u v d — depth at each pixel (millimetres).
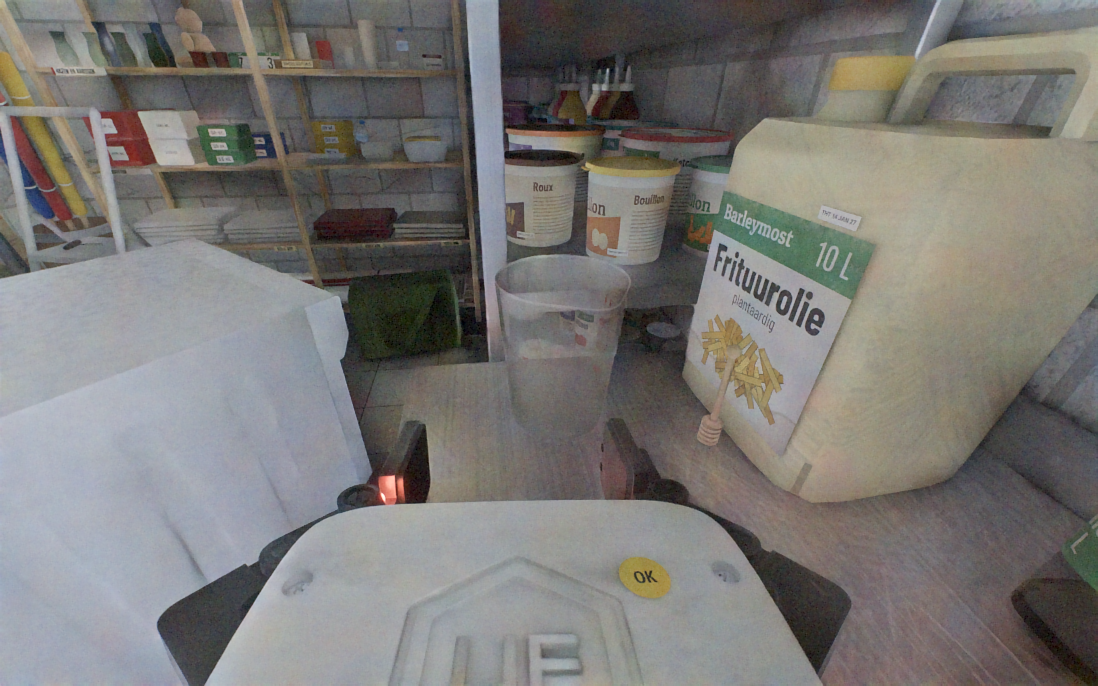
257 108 2309
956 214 237
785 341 345
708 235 639
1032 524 352
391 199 2641
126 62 2142
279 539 114
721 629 72
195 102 2262
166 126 1944
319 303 772
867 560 325
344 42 2204
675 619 73
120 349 627
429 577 80
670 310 1193
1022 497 376
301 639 70
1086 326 367
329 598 77
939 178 236
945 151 237
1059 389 389
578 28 783
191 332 671
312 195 2576
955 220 238
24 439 520
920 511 363
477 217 2763
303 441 842
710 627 72
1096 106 227
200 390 662
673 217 782
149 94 2221
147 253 983
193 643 91
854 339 293
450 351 2307
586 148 806
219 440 709
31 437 525
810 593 104
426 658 67
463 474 395
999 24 416
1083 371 373
